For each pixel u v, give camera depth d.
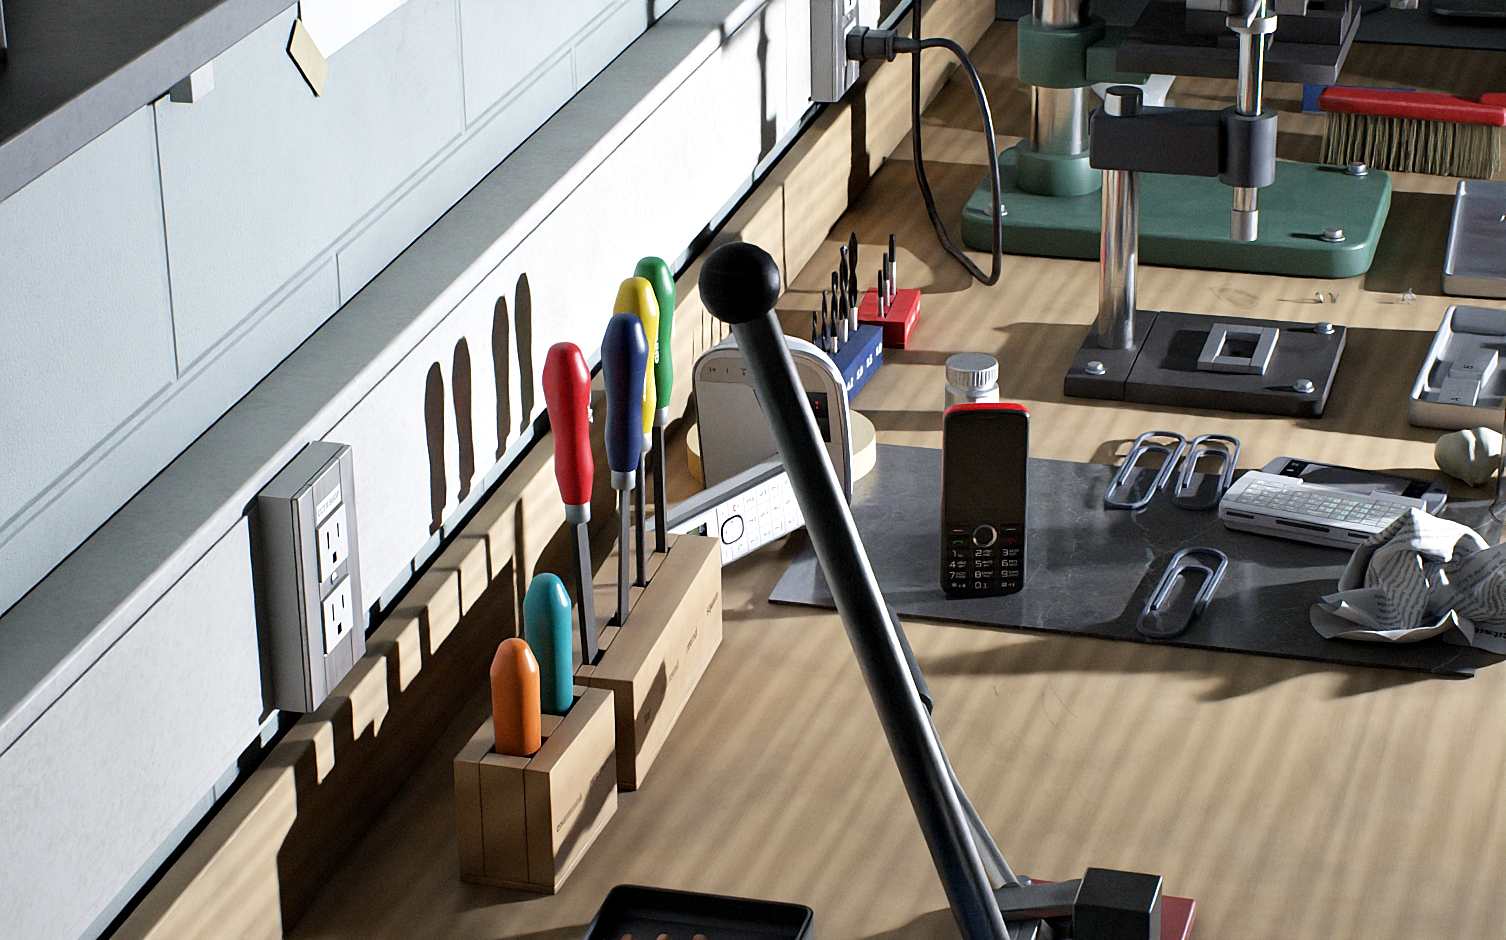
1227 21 2.326
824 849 1.875
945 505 2.136
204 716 1.599
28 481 1.513
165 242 1.627
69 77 1.084
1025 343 2.576
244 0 1.183
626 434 1.924
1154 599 2.148
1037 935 1.738
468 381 1.910
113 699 1.501
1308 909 1.810
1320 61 2.653
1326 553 2.215
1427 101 2.921
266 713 1.677
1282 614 2.133
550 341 2.045
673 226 2.274
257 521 1.638
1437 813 1.904
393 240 1.917
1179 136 2.435
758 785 1.943
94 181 1.548
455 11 1.978
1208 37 2.718
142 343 1.613
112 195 1.567
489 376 1.944
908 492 2.314
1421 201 2.867
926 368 2.532
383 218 1.899
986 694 2.044
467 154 2.021
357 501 1.763
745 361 1.133
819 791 1.936
